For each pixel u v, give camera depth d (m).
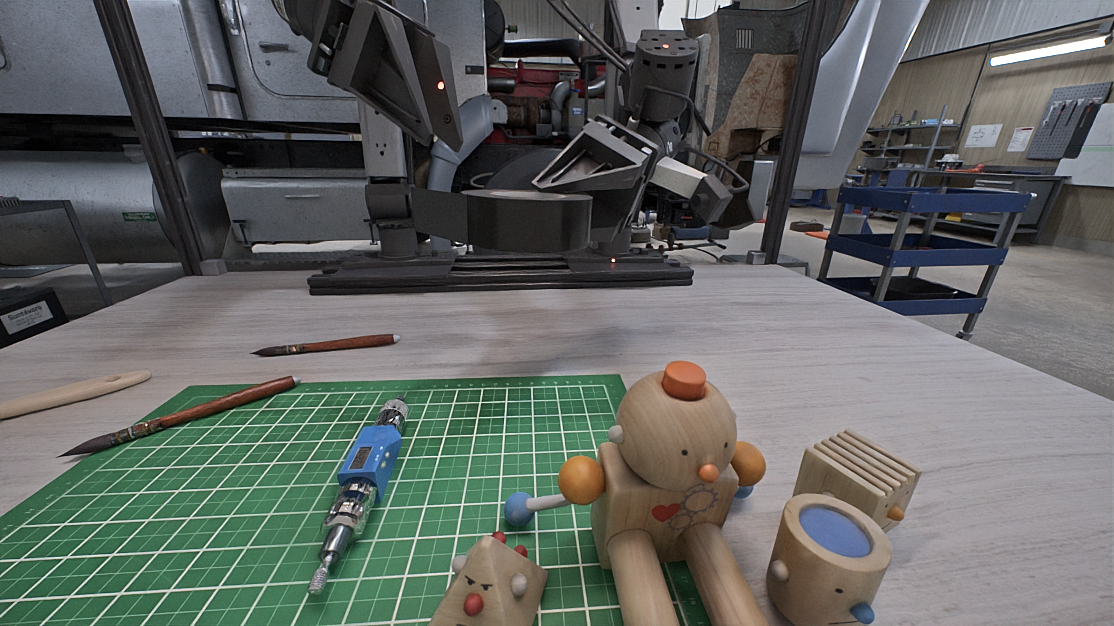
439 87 0.371
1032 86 5.554
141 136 0.703
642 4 0.582
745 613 0.190
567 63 7.817
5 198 1.771
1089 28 5.001
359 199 2.403
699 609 0.223
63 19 1.930
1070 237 5.236
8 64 1.963
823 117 2.473
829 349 0.533
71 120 2.790
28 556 0.246
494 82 2.977
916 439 0.364
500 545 0.204
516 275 0.732
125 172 2.246
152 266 3.886
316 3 0.341
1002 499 0.301
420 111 0.332
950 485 0.314
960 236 5.992
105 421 0.373
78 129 3.103
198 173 2.393
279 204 2.359
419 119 0.341
